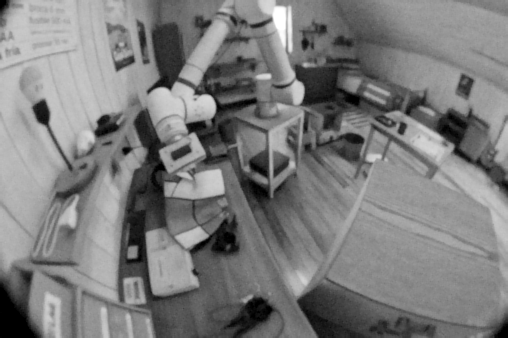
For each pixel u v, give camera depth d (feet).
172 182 1.610
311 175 5.767
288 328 0.844
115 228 1.388
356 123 8.658
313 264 3.356
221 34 2.256
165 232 1.402
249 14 2.120
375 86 8.643
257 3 1.890
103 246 1.051
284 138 7.687
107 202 1.410
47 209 0.504
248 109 4.607
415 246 1.195
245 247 1.471
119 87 2.244
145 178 2.233
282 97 3.610
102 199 1.330
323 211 4.566
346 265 1.227
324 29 9.829
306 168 6.062
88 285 0.605
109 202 1.451
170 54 5.309
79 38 0.993
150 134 3.703
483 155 4.437
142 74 3.597
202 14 7.149
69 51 0.866
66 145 0.908
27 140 0.431
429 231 1.275
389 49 9.289
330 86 11.230
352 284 1.069
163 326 0.759
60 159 0.804
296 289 2.903
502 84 2.694
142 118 3.308
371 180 2.046
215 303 1.016
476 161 5.175
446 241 1.095
